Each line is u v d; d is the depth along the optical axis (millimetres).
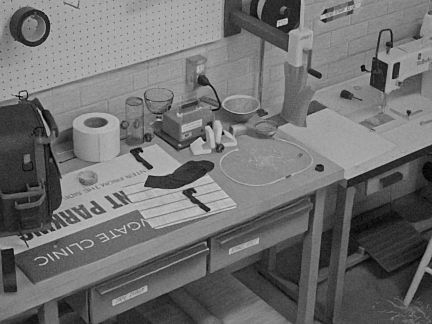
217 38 3612
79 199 3078
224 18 3620
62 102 3330
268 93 3940
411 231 4400
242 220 3142
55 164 2930
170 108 3619
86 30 3237
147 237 2913
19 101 2935
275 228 3254
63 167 3241
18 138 2752
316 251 3450
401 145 3719
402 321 4027
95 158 3262
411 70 3827
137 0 3315
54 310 2789
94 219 2985
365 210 4698
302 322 3601
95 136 3223
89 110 3416
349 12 4033
